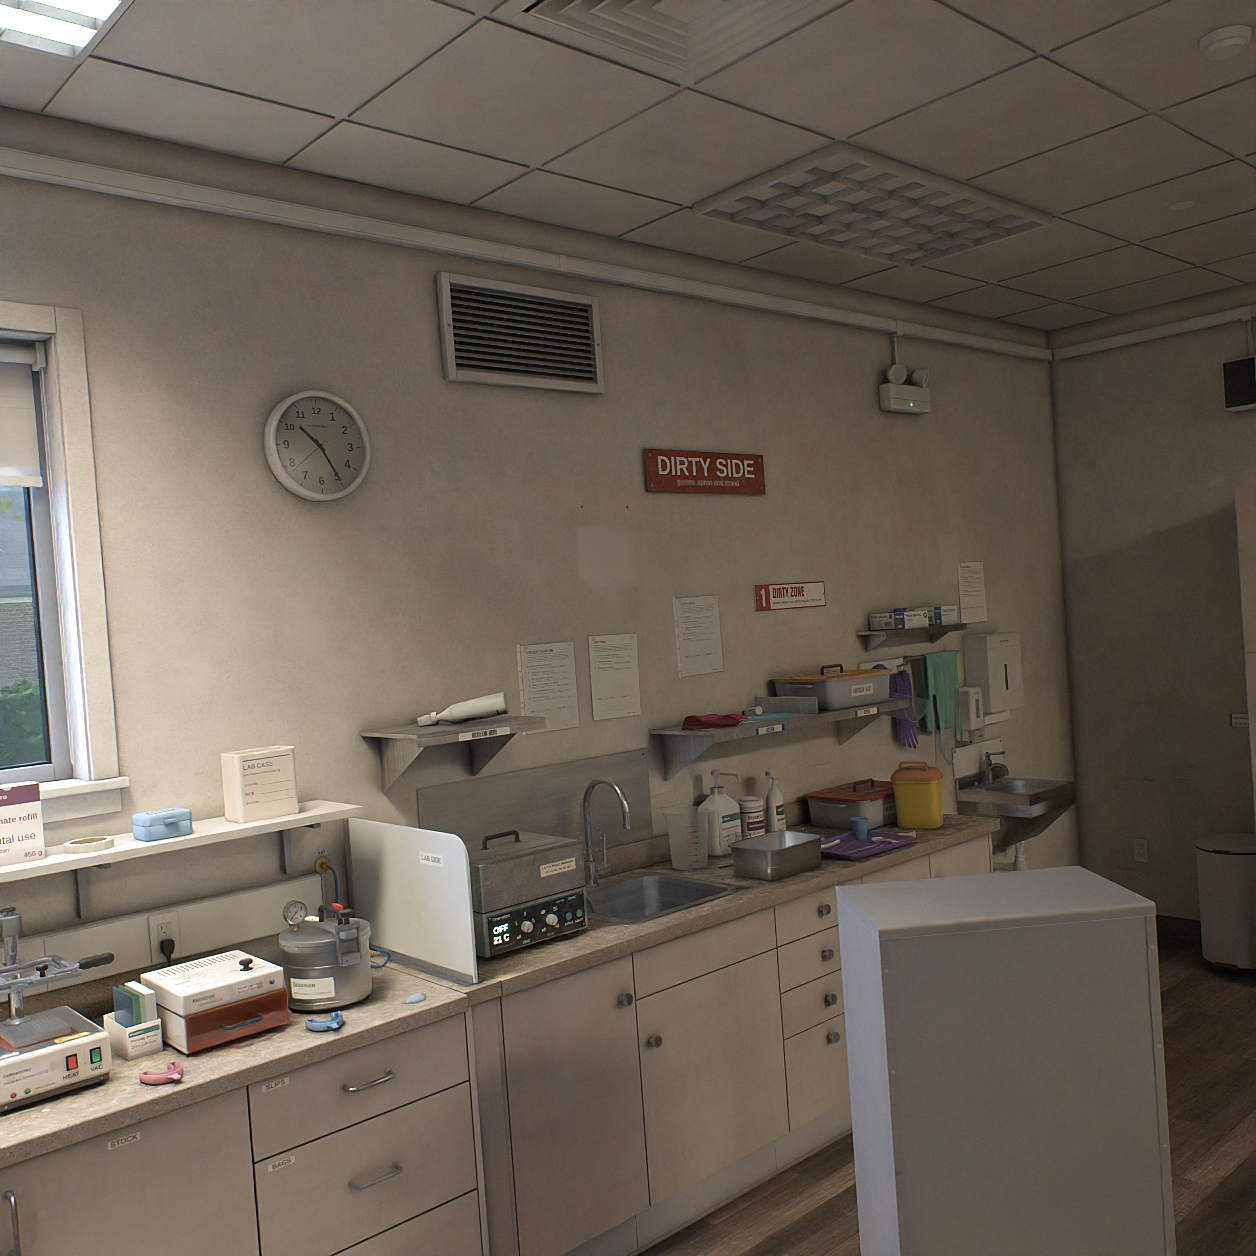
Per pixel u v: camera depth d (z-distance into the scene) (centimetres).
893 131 325.9
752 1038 351.7
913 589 515.6
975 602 548.4
